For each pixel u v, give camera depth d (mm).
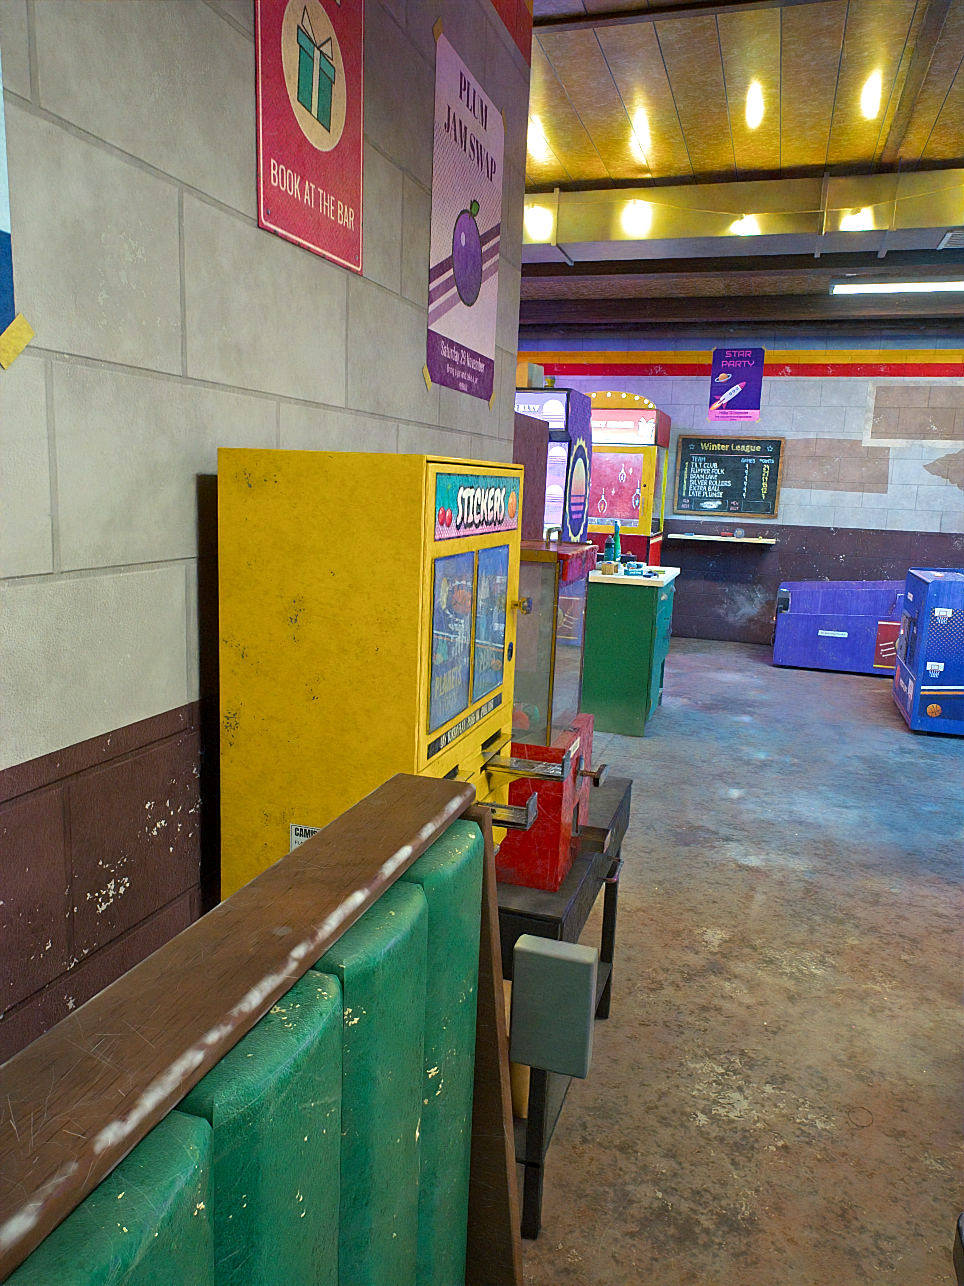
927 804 4043
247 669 1064
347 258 1369
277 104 1156
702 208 4254
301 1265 515
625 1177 1796
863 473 7602
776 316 6830
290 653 1043
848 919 2919
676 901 2989
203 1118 436
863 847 3518
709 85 3326
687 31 2944
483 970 851
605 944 2287
